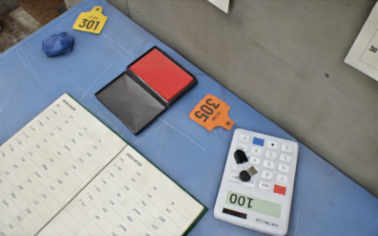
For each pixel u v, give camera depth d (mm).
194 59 599
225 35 486
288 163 496
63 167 502
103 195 479
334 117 437
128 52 626
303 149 522
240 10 429
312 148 520
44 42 613
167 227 455
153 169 497
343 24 335
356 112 403
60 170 499
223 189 475
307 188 491
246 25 440
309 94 442
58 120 542
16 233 456
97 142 521
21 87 592
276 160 499
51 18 1940
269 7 390
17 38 1868
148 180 489
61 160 507
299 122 499
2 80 600
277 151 507
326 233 460
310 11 353
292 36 395
